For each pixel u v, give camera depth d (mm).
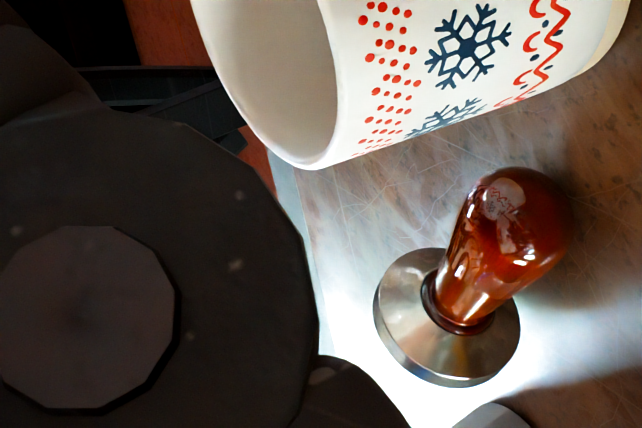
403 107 278
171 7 2391
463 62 277
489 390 470
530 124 365
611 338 375
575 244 371
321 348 663
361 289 547
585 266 371
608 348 379
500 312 405
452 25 269
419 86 275
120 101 528
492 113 382
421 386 531
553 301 397
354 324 574
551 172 366
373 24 259
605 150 337
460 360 391
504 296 369
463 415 503
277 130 321
